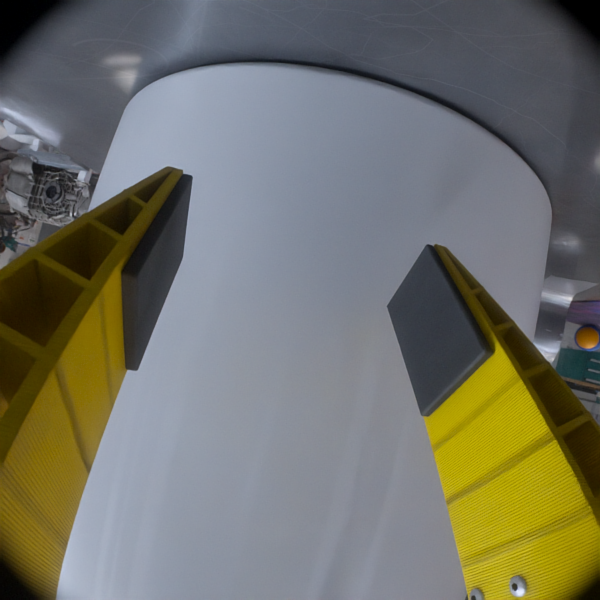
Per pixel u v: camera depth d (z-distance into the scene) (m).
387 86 0.101
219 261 0.099
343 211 0.098
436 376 0.063
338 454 0.096
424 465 0.104
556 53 0.072
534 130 0.105
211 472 0.094
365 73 0.102
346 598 0.097
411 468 0.102
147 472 0.097
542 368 0.051
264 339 0.096
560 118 0.095
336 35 0.089
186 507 0.094
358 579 0.098
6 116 0.191
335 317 0.097
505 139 0.115
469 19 0.072
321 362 0.096
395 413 0.100
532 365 0.055
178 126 0.110
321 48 0.096
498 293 0.115
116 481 0.099
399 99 0.101
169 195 0.056
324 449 0.096
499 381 0.051
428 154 0.102
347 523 0.097
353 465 0.097
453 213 0.104
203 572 0.092
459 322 0.060
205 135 0.105
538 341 0.322
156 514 0.095
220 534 0.093
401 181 0.100
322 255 0.097
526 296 0.128
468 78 0.092
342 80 0.100
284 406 0.095
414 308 0.075
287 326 0.096
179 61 0.115
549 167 0.123
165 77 0.121
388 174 0.100
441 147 0.103
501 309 0.062
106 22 0.097
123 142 0.129
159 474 0.096
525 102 0.094
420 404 0.066
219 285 0.098
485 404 0.053
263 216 0.098
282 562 0.093
